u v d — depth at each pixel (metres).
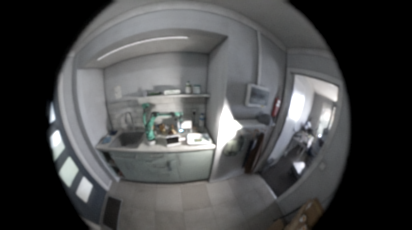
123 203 0.715
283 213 0.528
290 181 1.085
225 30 0.480
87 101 0.507
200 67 1.154
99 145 0.733
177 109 1.365
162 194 1.122
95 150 0.667
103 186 0.678
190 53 1.026
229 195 1.174
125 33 0.290
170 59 1.009
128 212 0.617
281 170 1.455
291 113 0.978
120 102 1.064
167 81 1.149
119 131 1.159
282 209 0.598
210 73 1.104
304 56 0.334
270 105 0.948
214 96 1.038
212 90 1.089
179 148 0.975
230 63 0.644
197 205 1.024
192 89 1.284
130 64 0.865
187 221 0.766
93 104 0.649
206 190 1.284
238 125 0.828
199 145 1.048
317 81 0.610
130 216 0.572
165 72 1.082
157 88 1.158
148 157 0.951
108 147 0.764
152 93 1.075
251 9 0.211
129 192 0.954
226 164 1.252
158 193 1.122
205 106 1.442
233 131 0.959
